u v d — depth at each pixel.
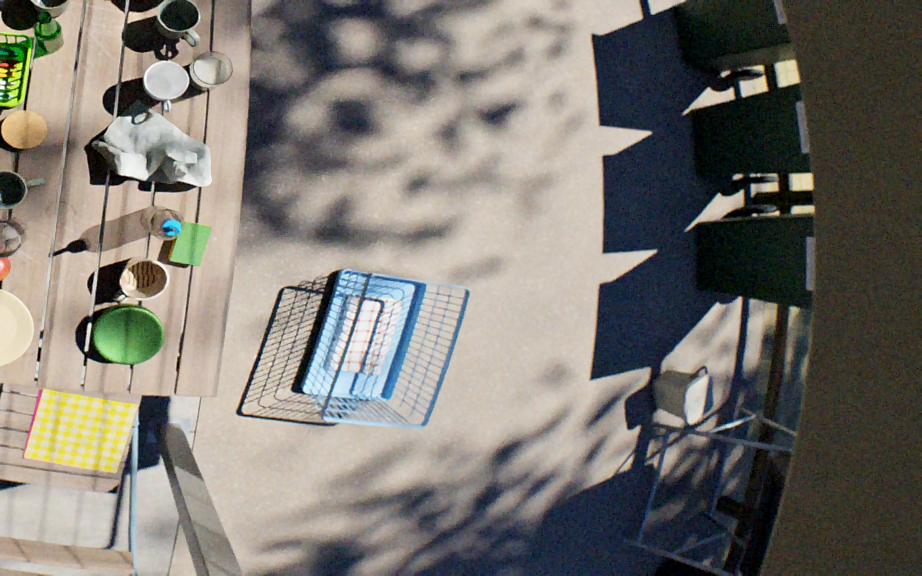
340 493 1.477
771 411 1.305
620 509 1.364
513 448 1.499
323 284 1.709
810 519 0.110
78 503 1.476
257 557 1.403
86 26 1.189
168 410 1.583
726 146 1.664
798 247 1.217
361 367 1.610
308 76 1.915
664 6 2.042
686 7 1.961
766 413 1.324
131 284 1.033
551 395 1.557
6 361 0.975
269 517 1.455
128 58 1.170
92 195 1.089
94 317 1.019
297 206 1.786
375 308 1.671
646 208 1.768
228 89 1.154
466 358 1.619
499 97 1.902
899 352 0.109
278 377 1.616
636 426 1.485
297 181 1.810
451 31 1.975
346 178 1.813
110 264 1.050
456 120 1.875
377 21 1.980
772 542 0.120
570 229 1.751
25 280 1.038
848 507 0.097
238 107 1.144
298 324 1.670
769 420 1.196
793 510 0.120
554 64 1.945
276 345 1.649
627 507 1.363
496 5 2.013
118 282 1.040
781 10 1.431
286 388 1.604
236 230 1.072
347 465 1.511
